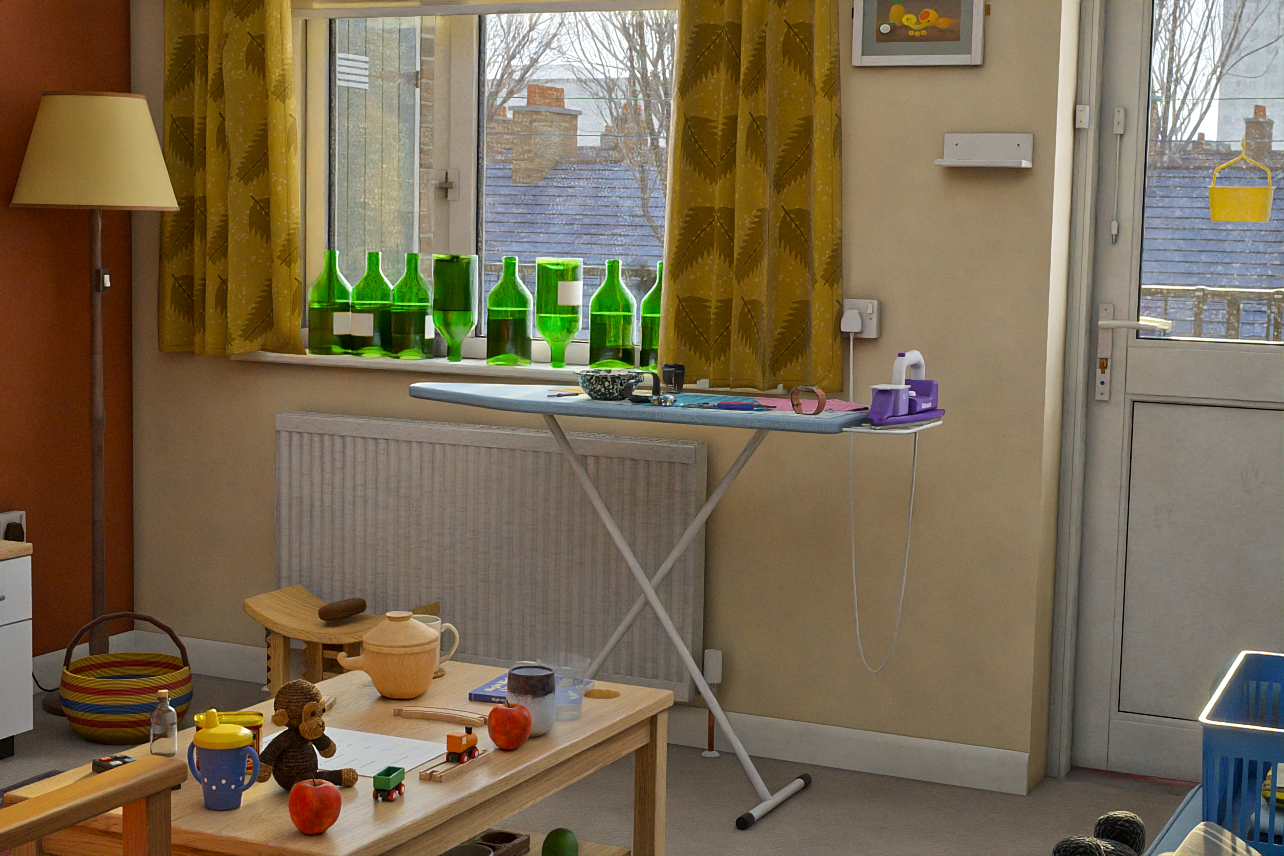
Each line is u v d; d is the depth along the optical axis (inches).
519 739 122.27
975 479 175.58
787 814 168.51
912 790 176.41
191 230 208.18
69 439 206.68
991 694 176.69
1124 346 178.17
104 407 211.26
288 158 200.41
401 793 112.82
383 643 133.21
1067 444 178.59
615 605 187.76
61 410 205.31
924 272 175.91
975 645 176.93
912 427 160.97
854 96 177.26
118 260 211.74
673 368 175.30
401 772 112.85
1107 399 178.86
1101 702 181.93
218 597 212.68
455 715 129.13
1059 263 173.81
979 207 173.26
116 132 189.27
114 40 208.90
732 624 186.97
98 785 88.37
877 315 177.18
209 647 213.14
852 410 164.86
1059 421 177.66
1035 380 172.49
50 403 203.76
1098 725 182.24
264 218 204.08
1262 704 121.92
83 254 206.76
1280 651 175.36
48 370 203.18
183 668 187.91
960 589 177.07
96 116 188.65
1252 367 173.57
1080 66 175.12
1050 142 170.10
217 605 212.83
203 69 202.46
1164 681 179.99
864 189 177.62
